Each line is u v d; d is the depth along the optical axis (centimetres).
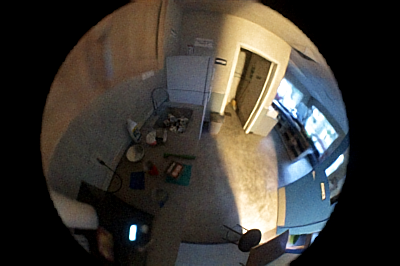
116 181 45.0
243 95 281.5
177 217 38.6
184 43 89.5
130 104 57.9
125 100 50.7
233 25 42.8
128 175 50.4
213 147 188.0
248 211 103.7
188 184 52.9
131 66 18.6
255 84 168.4
